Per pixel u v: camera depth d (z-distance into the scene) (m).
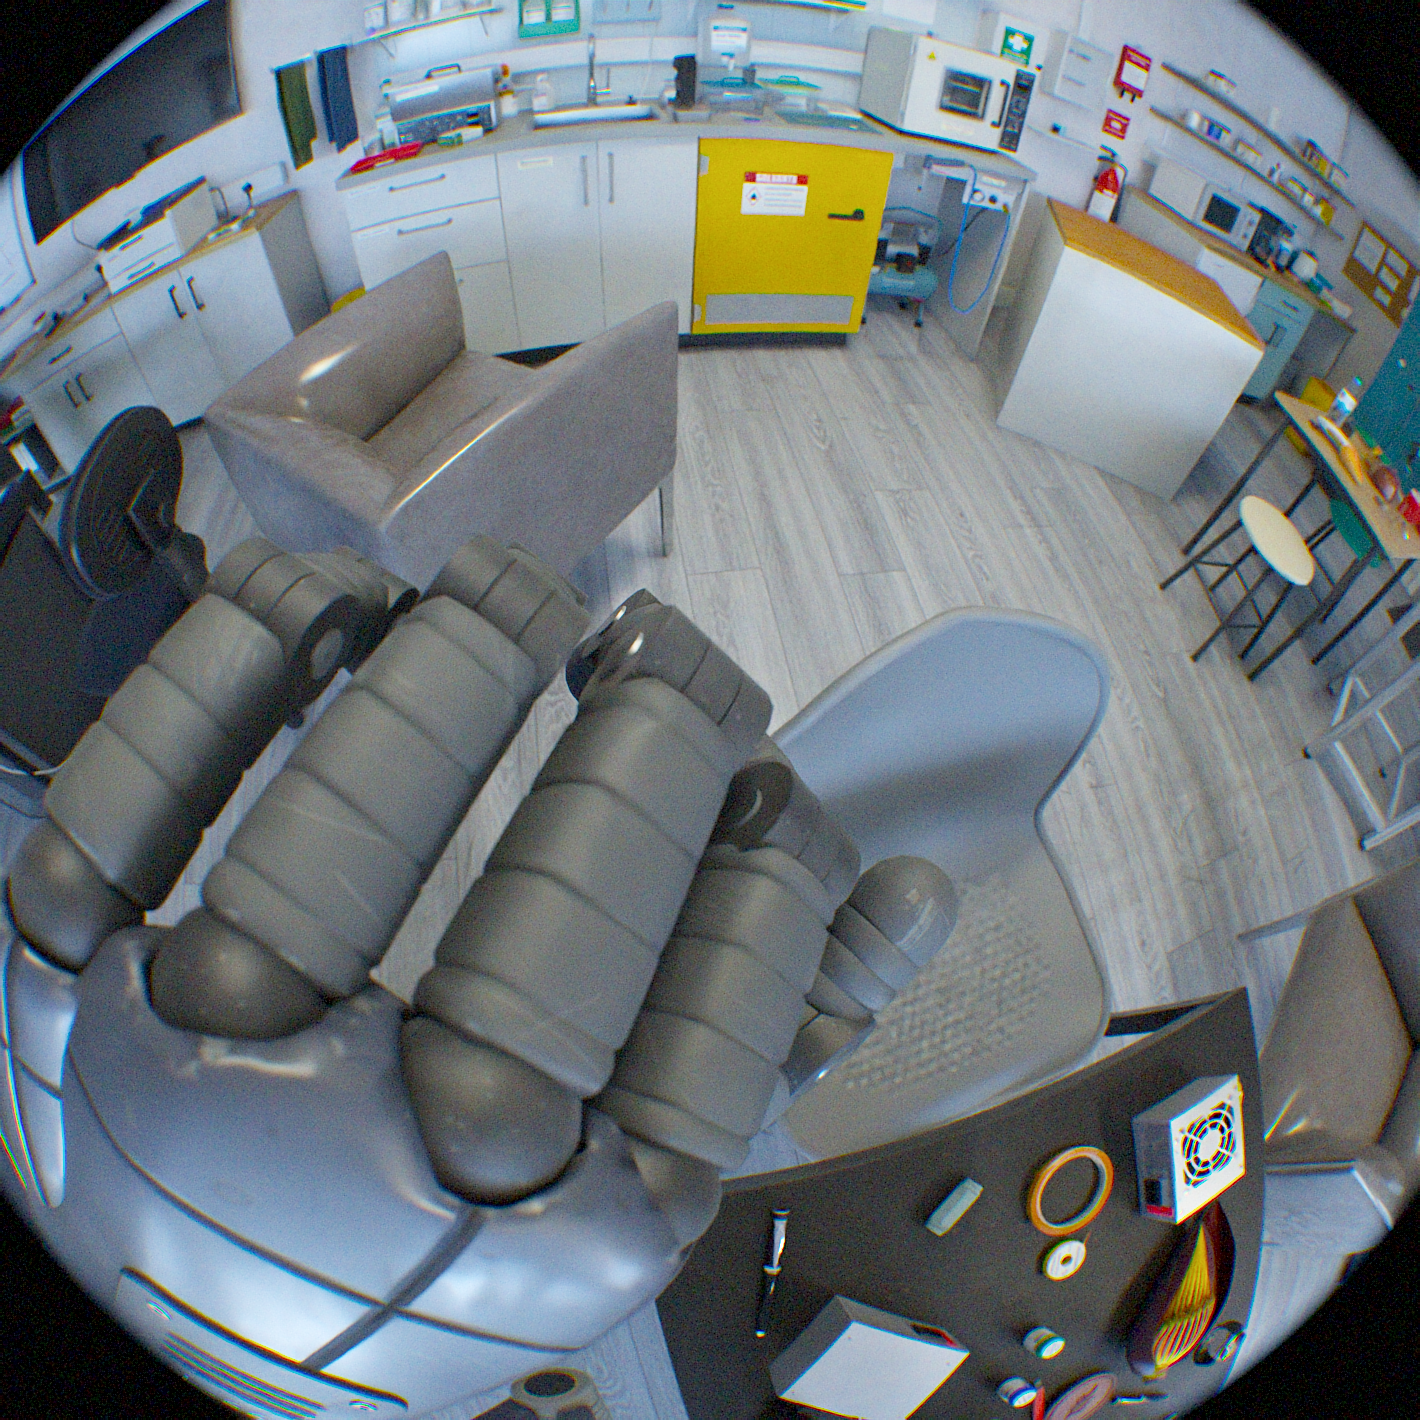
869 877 0.084
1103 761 1.430
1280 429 1.261
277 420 0.892
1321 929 0.853
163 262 1.271
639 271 1.784
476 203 1.443
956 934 0.787
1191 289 1.392
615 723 0.062
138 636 0.944
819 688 1.495
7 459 1.154
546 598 0.065
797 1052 0.073
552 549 1.131
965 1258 0.369
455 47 1.251
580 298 1.835
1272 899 1.234
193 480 1.819
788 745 0.539
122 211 1.184
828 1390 0.262
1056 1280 0.342
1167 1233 0.347
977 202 1.610
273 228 1.467
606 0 1.205
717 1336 0.334
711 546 1.685
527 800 0.059
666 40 1.379
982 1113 0.481
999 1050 0.696
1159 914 1.234
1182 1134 0.360
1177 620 1.674
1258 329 1.996
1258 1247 0.296
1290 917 1.007
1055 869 0.800
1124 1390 0.220
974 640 0.572
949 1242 0.380
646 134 1.338
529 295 1.782
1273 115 1.091
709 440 1.895
